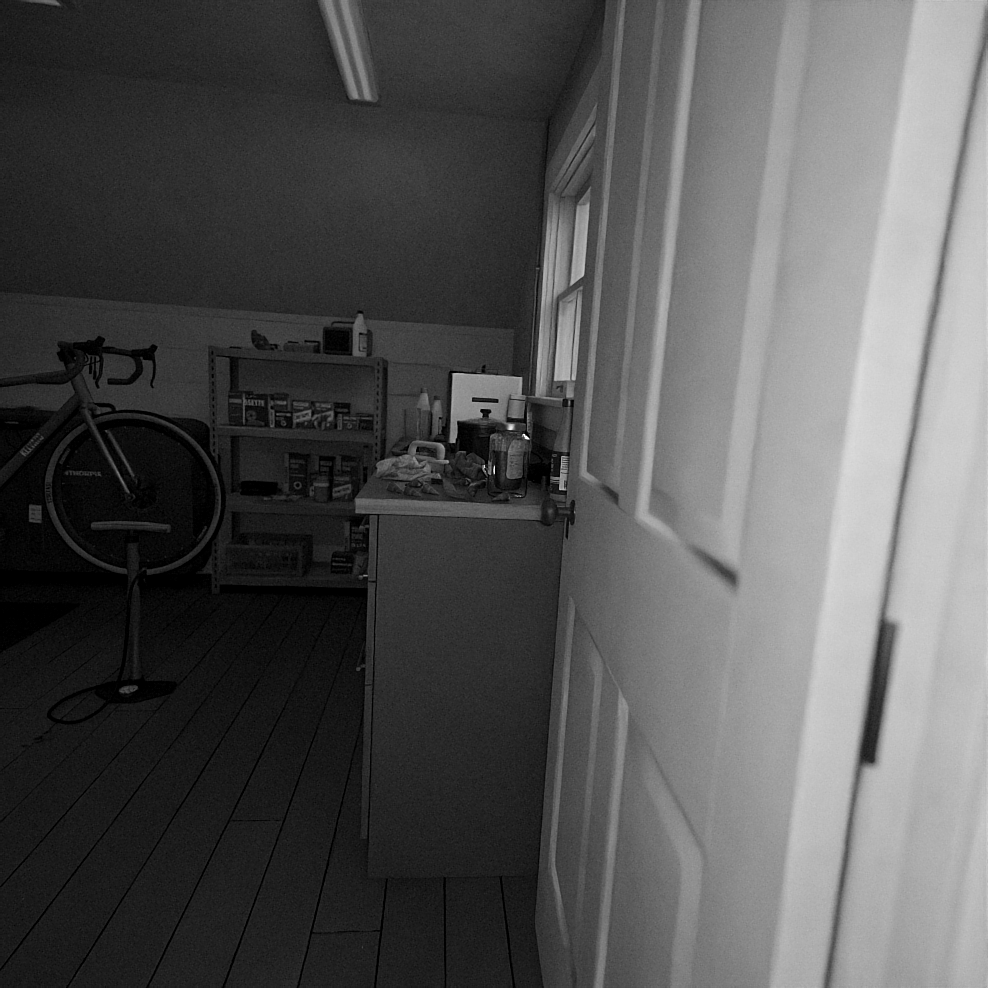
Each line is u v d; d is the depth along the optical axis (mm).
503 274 3373
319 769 1922
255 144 2813
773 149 474
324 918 1399
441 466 1852
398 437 3723
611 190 1001
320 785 1847
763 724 436
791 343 423
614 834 825
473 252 3263
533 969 1307
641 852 696
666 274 713
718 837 499
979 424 310
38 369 3494
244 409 3379
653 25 812
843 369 365
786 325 431
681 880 580
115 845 1582
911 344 350
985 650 302
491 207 3068
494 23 2047
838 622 375
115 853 1557
